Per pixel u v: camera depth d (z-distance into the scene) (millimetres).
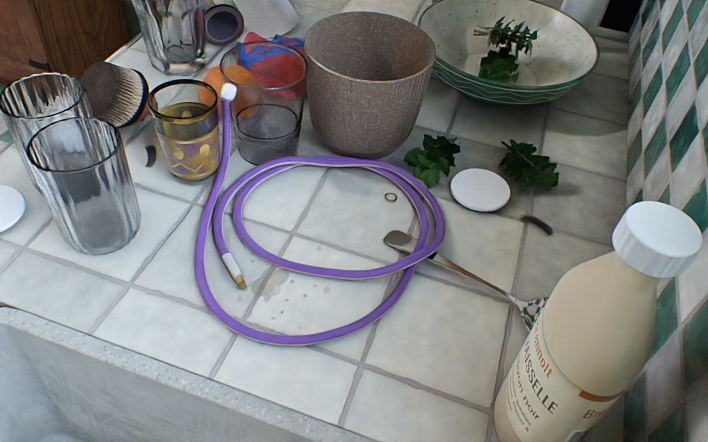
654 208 273
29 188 539
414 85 533
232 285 480
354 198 561
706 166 409
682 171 453
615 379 295
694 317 358
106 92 560
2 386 482
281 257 504
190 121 495
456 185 572
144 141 596
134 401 453
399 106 542
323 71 524
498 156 621
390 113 543
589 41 691
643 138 591
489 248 529
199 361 431
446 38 740
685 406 335
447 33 744
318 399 417
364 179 581
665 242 259
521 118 671
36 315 449
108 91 559
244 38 711
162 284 476
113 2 2034
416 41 592
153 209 532
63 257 488
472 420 415
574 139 651
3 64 1905
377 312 462
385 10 828
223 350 439
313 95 560
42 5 1734
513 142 621
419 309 477
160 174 565
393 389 427
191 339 443
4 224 497
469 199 559
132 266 486
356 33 612
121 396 455
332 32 599
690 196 422
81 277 475
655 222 267
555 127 664
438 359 446
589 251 536
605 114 688
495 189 569
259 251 496
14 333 446
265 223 530
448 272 506
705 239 375
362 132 557
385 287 490
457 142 633
